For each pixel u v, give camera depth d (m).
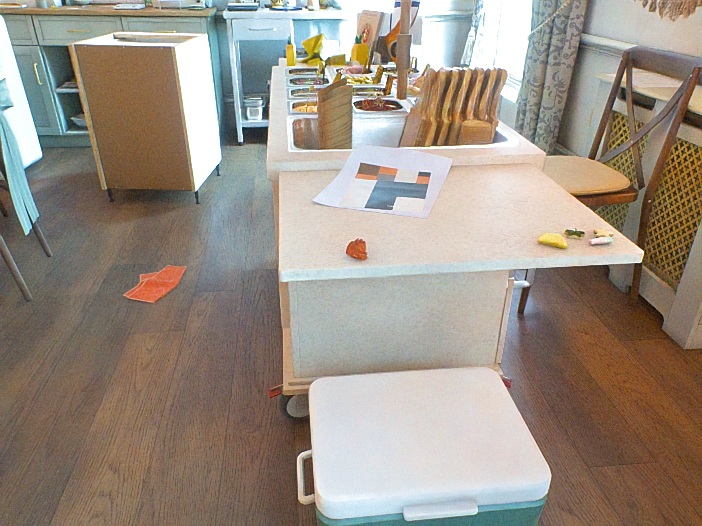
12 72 3.309
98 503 1.352
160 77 2.694
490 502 1.053
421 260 0.803
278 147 1.232
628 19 2.486
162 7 3.810
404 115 1.502
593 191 1.897
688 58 1.834
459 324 1.444
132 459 1.469
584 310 2.112
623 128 2.207
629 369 1.807
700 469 1.457
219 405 1.646
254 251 2.531
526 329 1.999
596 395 1.696
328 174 1.129
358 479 1.047
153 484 1.399
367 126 1.501
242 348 1.890
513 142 1.268
